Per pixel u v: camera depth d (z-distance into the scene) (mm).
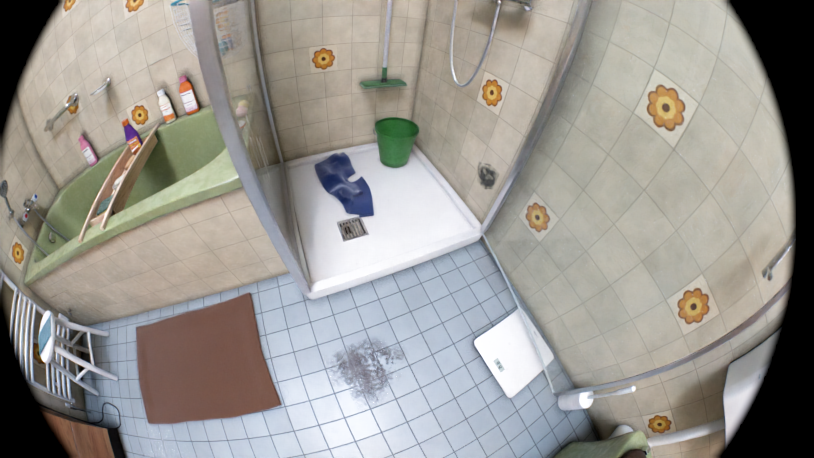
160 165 861
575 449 453
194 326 745
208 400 567
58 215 394
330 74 1074
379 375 761
